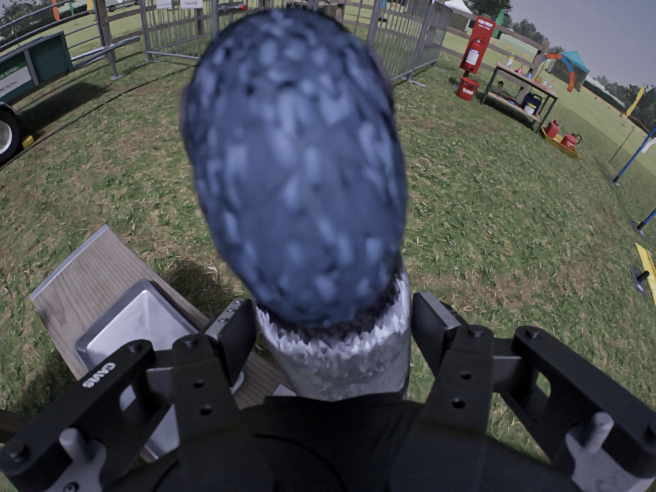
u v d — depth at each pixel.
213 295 0.976
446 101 2.755
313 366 0.106
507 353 0.069
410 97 2.584
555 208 1.748
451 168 1.781
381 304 0.093
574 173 2.380
